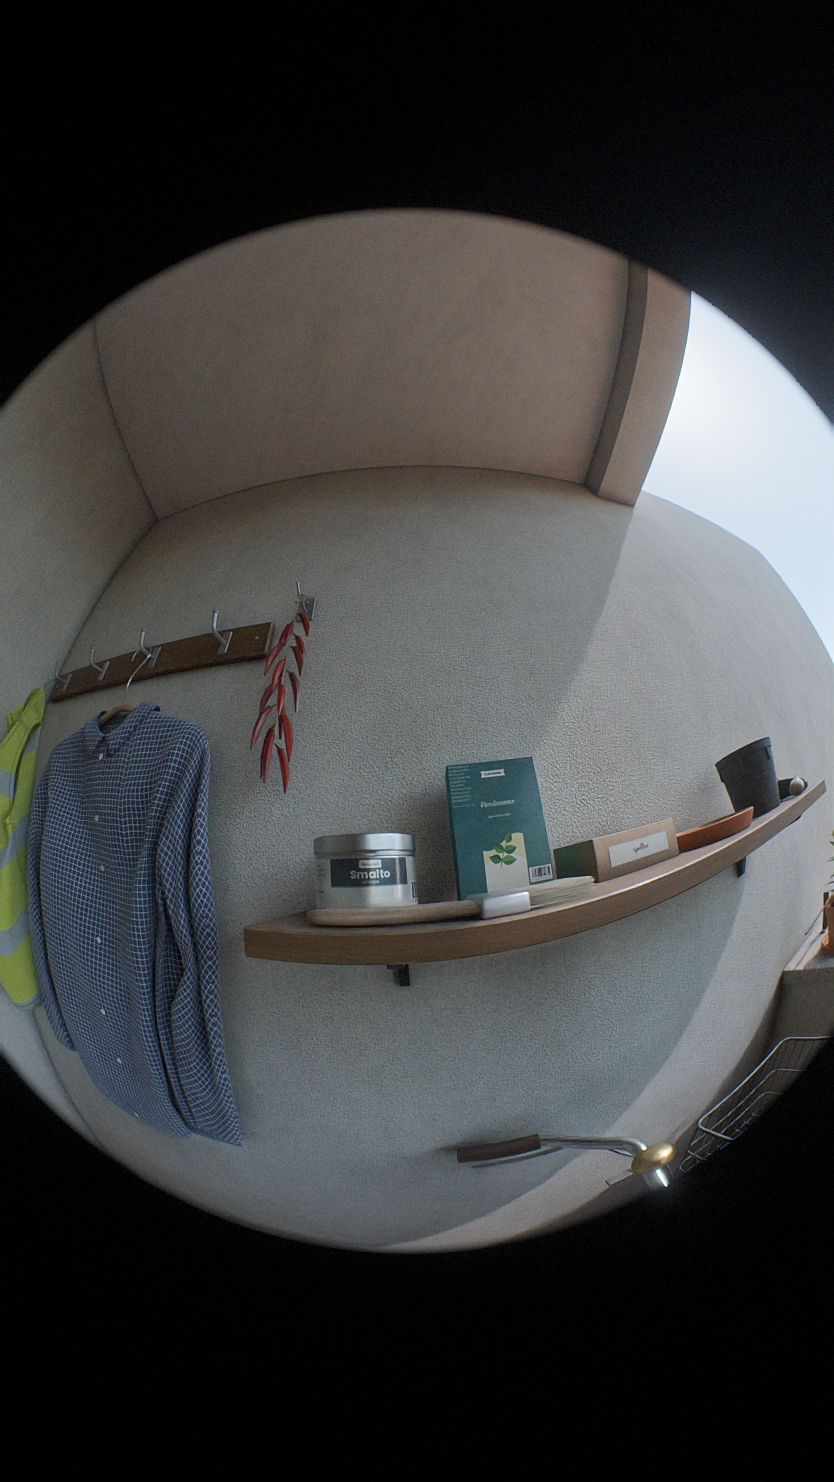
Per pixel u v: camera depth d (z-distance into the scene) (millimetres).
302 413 670
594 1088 196
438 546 643
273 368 484
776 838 333
